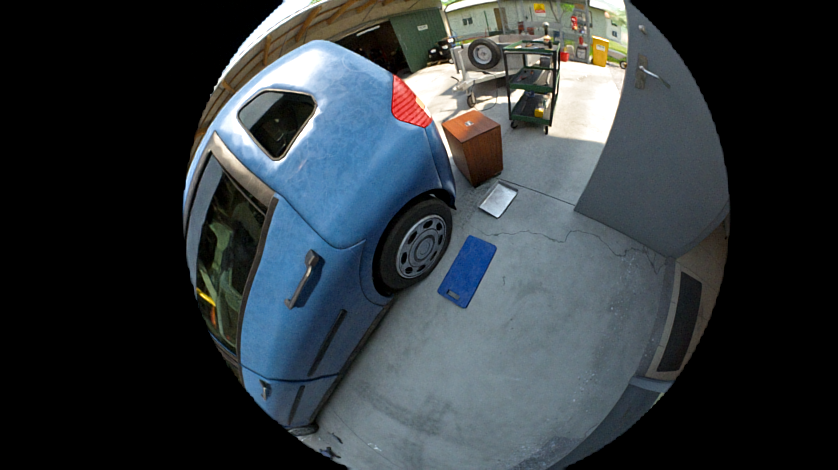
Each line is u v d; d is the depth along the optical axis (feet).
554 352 2.287
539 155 4.745
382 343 3.084
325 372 1.838
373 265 2.513
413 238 2.893
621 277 2.523
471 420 1.858
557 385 1.897
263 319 0.956
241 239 2.019
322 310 1.638
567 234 3.378
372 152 1.769
